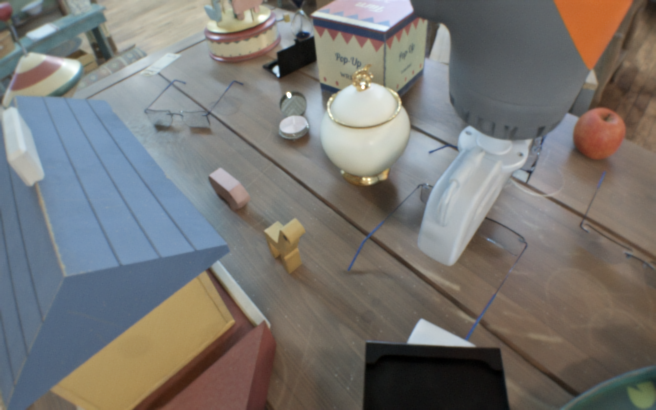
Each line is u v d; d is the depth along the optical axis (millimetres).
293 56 681
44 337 180
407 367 241
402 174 483
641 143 1553
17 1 3730
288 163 524
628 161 453
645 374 267
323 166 511
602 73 1547
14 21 3594
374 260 397
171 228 243
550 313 333
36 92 559
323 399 307
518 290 353
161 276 221
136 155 319
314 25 565
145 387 279
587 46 200
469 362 239
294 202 469
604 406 266
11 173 270
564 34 194
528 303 343
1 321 206
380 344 247
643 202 405
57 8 4089
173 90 716
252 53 766
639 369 283
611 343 304
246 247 428
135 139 348
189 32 3043
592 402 270
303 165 517
